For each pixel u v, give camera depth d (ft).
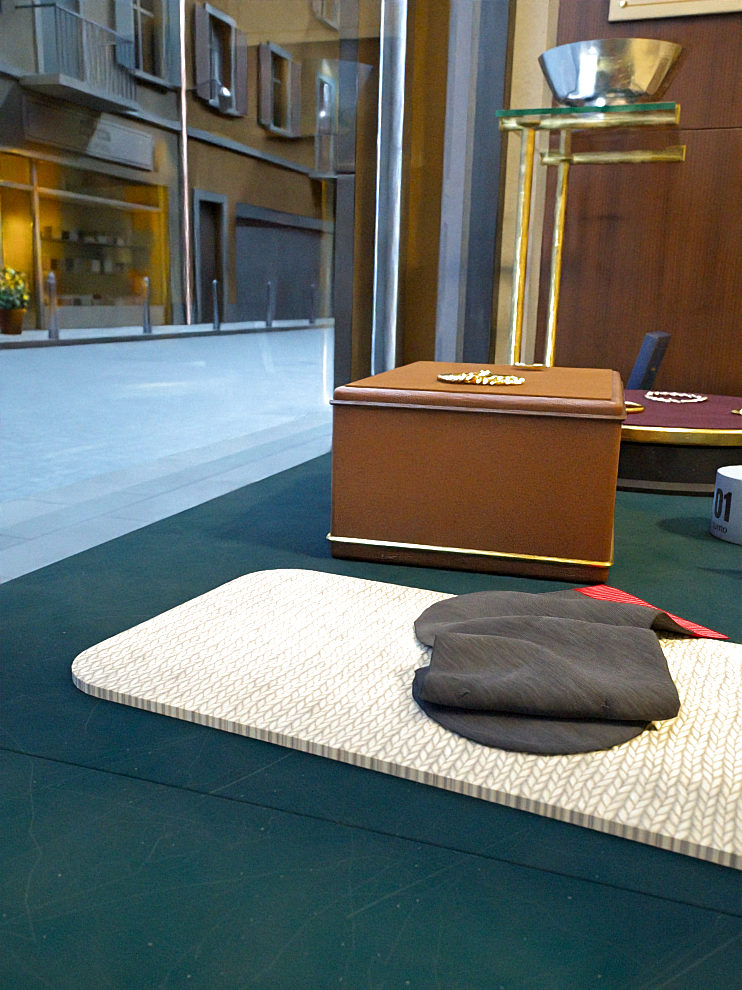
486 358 4.839
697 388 4.681
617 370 4.792
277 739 0.987
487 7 4.502
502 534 1.584
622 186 4.611
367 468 1.620
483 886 0.764
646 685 1.021
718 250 4.526
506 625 1.195
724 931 0.721
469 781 0.899
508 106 4.662
